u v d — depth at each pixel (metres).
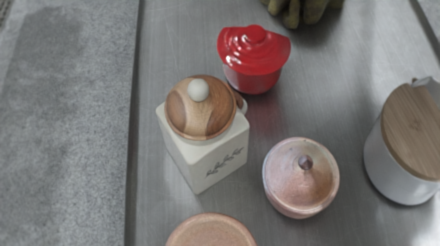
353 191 0.495
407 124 0.435
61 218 0.728
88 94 0.886
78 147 0.812
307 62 0.607
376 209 0.481
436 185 0.418
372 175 0.485
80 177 0.776
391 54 0.619
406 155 0.414
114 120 0.848
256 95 0.574
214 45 0.625
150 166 0.514
